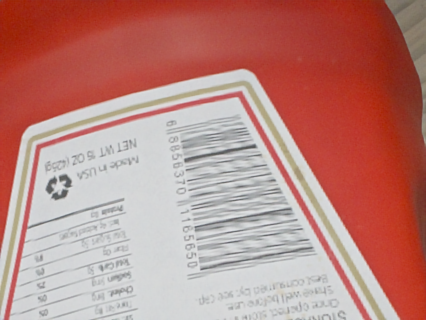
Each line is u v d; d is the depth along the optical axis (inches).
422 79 12.58
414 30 12.68
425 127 12.49
